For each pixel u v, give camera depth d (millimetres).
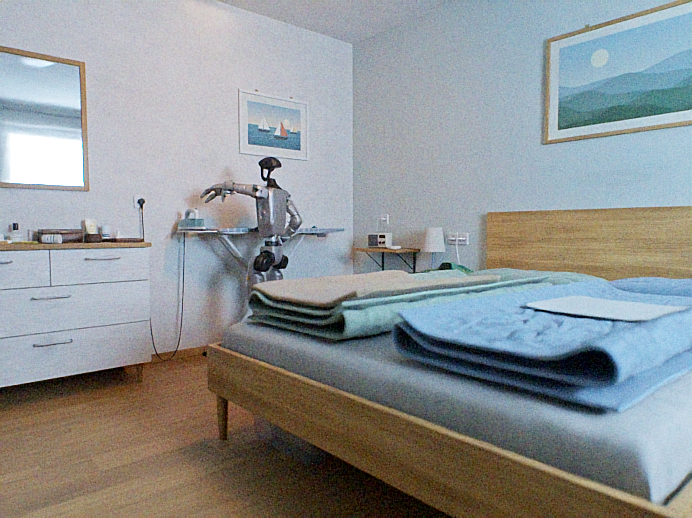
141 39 3185
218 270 3602
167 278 3361
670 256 2568
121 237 3045
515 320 1492
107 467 1857
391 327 1730
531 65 3131
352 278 2272
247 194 3034
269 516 1536
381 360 1456
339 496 1651
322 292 1998
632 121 2708
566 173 2995
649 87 2640
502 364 1173
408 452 1253
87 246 2618
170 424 2266
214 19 3501
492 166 3366
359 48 4274
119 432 2178
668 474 934
